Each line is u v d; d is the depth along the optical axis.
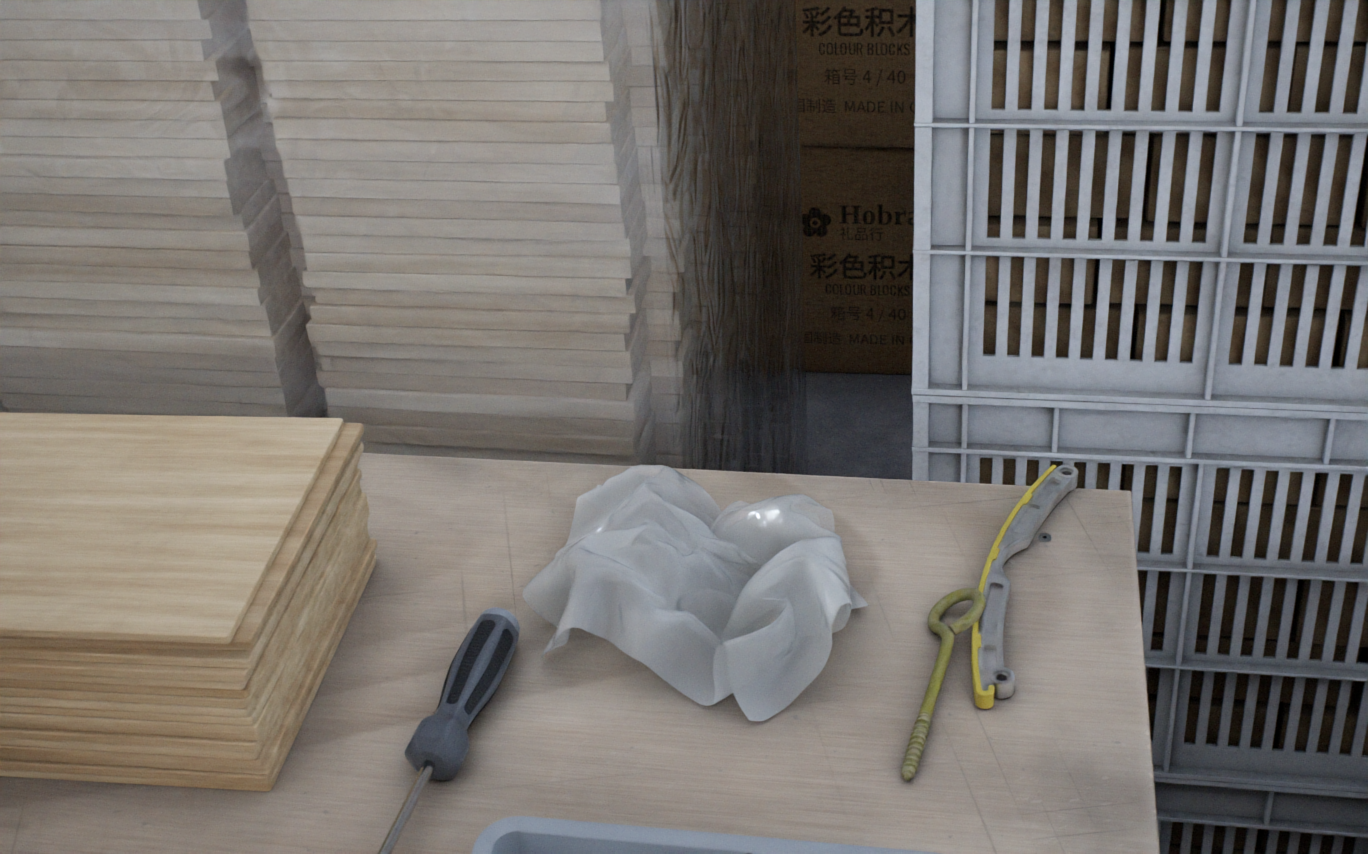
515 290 1.302
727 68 1.678
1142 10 1.096
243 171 1.320
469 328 1.328
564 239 1.272
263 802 0.815
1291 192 1.132
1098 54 1.106
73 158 1.303
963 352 1.229
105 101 1.273
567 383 1.342
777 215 1.974
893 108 2.412
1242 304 1.192
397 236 1.297
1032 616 0.895
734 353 1.818
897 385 2.619
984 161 1.159
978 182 1.167
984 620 0.883
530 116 1.226
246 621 0.789
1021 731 0.824
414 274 1.310
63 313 1.387
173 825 0.806
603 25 1.182
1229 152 1.125
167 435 0.920
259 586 0.810
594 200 1.248
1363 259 1.141
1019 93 1.137
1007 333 1.224
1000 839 0.767
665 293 1.359
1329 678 1.320
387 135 1.252
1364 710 1.341
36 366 1.423
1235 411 1.213
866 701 0.848
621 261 1.274
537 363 1.335
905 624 0.896
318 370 1.381
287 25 1.213
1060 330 1.228
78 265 1.359
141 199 1.313
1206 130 1.111
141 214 1.328
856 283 2.571
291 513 0.851
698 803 0.797
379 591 0.947
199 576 0.812
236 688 0.788
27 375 1.430
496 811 0.801
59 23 1.245
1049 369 1.233
